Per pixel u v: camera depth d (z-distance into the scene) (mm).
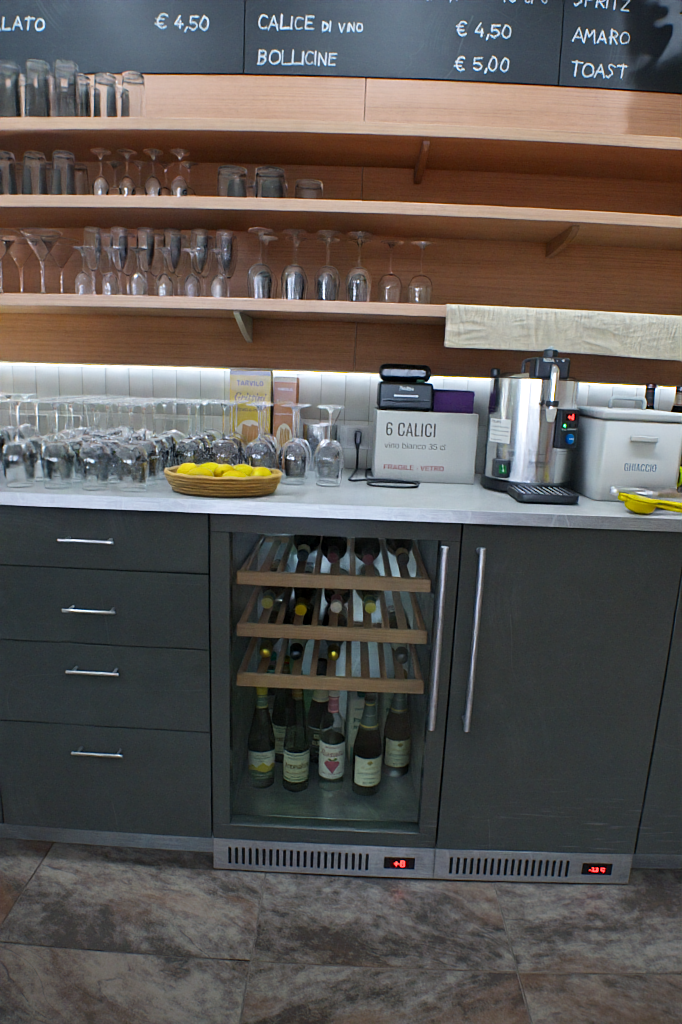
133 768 1656
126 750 1646
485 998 1368
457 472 1843
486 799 1651
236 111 1864
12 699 1625
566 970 1440
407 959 1463
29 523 1528
